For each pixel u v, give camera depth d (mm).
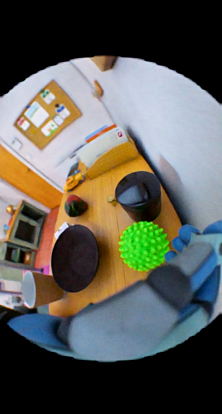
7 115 482
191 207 145
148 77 50
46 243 1750
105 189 347
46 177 1408
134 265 128
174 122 84
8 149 847
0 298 761
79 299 193
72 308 185
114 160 363
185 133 78
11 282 1205
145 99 104
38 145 954
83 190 419
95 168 388
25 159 1076
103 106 713
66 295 214
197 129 56
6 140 743
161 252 116
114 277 190
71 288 181
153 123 142
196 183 106
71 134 945
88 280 188
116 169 375
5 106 364
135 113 193
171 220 189
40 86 372
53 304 213
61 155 1157
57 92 495
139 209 160
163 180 272
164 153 174
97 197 348
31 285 191
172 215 192
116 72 88
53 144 1006
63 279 212
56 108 643
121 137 329
